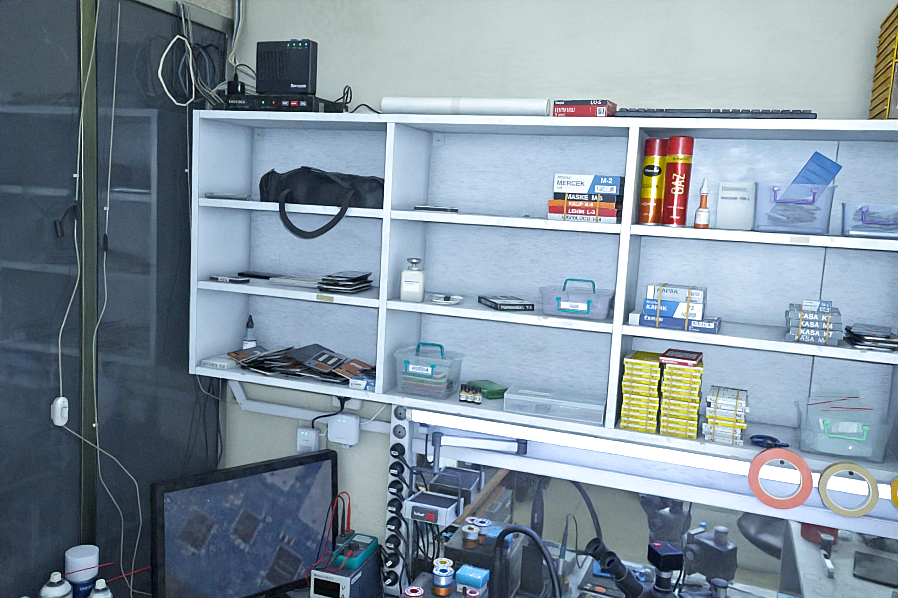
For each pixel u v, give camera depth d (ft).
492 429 5.922
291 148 7.084
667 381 5.437
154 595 6.166
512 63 6.337
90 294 5.860
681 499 6.108
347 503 7.251
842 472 5.060
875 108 5.242
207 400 7.226
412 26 6.600
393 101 5.969
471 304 6.092
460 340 6.694
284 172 7.132
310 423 7.270
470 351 6.672
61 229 5.447
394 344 6.285
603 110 5.410
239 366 6.828
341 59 6.853
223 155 6.833
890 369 5.596
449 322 6.713
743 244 5.847
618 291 5.438
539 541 5.821
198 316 6.711
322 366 6.464
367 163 6.839
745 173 5.798
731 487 6.022
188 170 6.704
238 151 7.032
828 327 5.033
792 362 5.809
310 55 6.349
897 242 4.836
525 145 6.342
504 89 6.379
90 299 5.864
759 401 5.913
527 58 6.291
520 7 6.273
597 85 6.123
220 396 7.501
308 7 6.915
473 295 6.615
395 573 6.944
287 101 6.274
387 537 6.896
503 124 5.608
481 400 6.001
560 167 6.261
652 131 5.547
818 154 5.295
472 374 6.685
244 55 7.182
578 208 5.572
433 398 6.095
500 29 6.345
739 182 5.551
